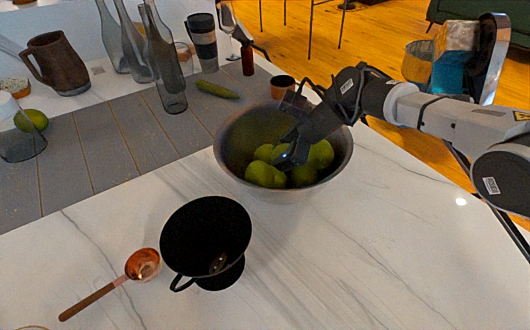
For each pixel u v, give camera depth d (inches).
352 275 19.58
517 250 20.62
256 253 20.91
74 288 19.36
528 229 59.35
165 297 18.80
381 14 158.45
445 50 67.42
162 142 30.30
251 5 176.10
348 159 20.53
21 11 37.68
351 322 17.48
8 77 40.81
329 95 18.07
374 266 20.00
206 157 28.50
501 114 10.82
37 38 34.89
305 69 113.17
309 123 19.81
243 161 26.08
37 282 19.72
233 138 25.15
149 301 18.64
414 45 89.51
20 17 37.95
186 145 29.85
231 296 18.75
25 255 21.22
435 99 13.10
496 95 96.39
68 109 35.40
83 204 24.56
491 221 22.42
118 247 21.52
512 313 17.64
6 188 26.06
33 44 34.45
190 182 26.12
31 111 30.60
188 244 19.20
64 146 30.19
